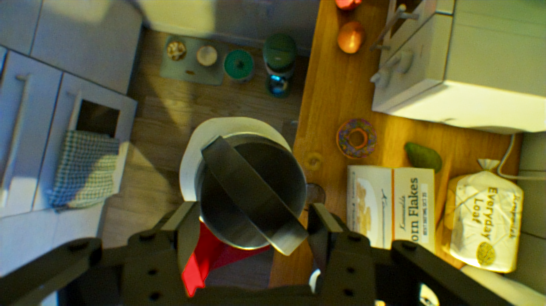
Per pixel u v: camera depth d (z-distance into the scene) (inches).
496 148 25.77
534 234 22.78
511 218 20.70
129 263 2.42
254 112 62.68
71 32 41.58
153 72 63.77
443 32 15.82
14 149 33.35
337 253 2.82
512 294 19.89
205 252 38.63
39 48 37.08
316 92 26.46
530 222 23.33
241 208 4.05
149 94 63.51
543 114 17.84
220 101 63.01
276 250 25.74
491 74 15.55
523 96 15.56
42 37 37.21
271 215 4.06
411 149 25.19
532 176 23.94
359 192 21.46
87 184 46.03
